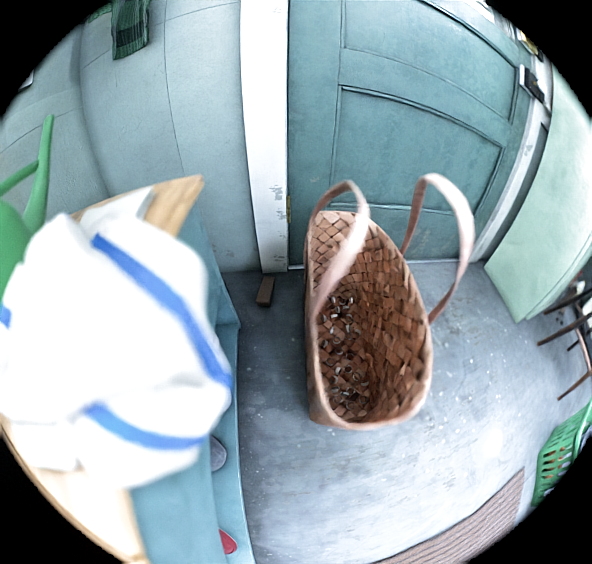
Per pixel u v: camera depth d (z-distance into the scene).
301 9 0.157
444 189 0.175
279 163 0.450
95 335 0.070
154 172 0.423
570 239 0.244
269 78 0.288
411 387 0.262
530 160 0.346
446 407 0.417
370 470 0.333
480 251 0.759
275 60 0.256
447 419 0.392
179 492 0.109
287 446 0.389
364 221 0.196
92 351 0.066
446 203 0.598
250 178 0.472
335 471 0.341
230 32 0.191
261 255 0.678
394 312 0.407
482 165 0.459
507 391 0.392
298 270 0.759
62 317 0.062
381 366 0.432
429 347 0.256
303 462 0.360
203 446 0.208
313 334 0.272
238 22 0.172
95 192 0.362
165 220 0.182
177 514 0.081
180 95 0.290
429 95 0.309
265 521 0.238
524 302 0.524
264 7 0.140
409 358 0.314
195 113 0.335
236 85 0.302
